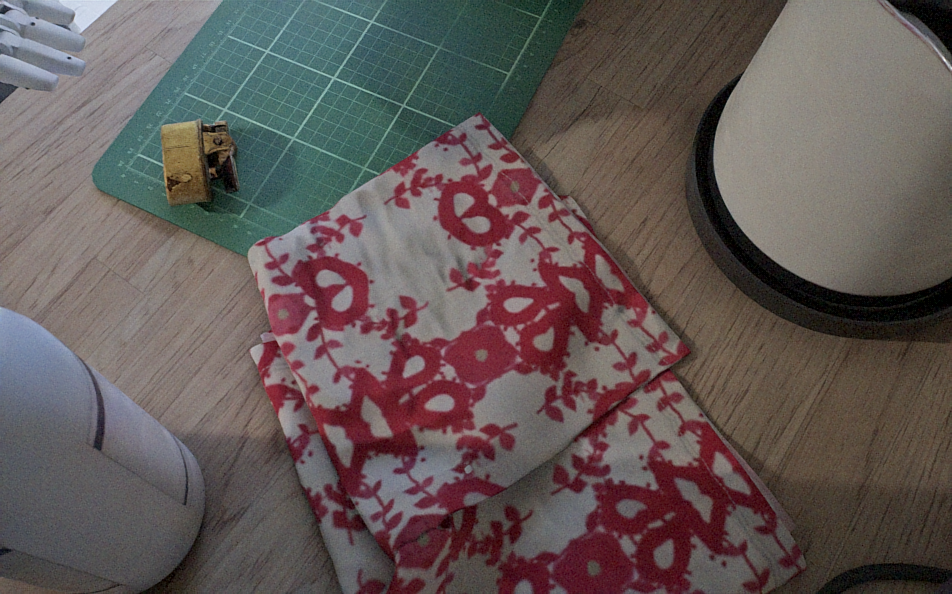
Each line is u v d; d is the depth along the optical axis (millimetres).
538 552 456
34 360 318
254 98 596
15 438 304
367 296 520
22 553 341
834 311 504
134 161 575
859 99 396
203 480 481
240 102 594
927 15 512
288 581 462
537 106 594
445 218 546
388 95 595
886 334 510
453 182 562
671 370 510
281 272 521
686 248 545
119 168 572
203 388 509
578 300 520
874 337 513
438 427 479
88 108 598
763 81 461
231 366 515
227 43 617
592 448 486
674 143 579
